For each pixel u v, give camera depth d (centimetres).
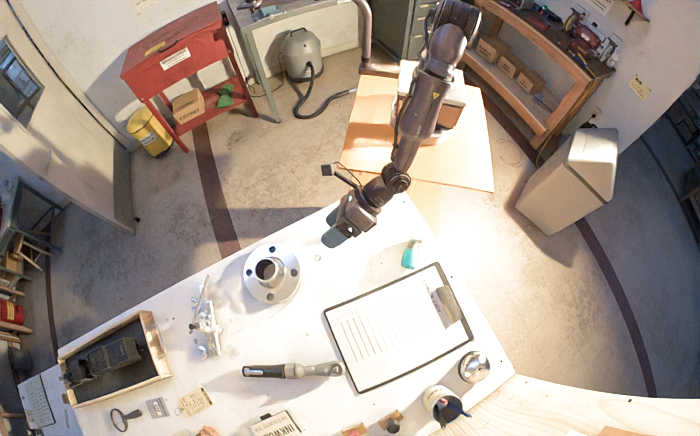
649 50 84.6
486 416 43.5
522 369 128.7
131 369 48.7
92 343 49.1
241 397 51.3
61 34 68.7
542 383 41.3
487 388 52.6
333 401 52.2
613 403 20.7
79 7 66.3
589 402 25.4
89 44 93.3
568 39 127.0
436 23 32.5
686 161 213.6
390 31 197.8
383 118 87.5
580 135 116.3
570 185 121.0
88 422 37.7
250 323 59.1
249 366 52.6
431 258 66.3
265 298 59.9
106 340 50.8
